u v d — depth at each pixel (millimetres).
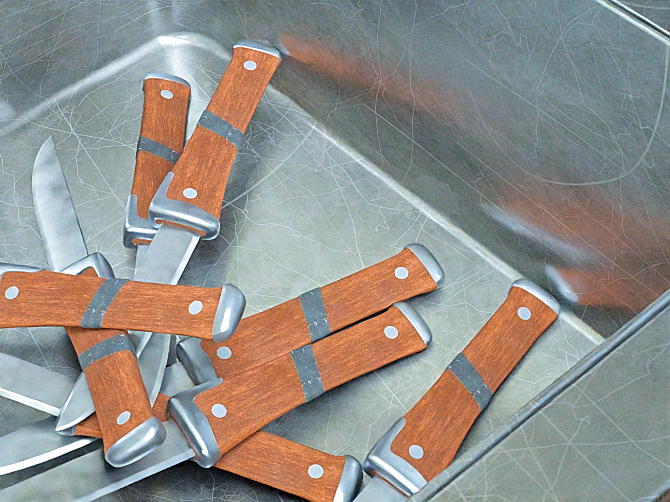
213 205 810
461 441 743
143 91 909
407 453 729
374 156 871
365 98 845
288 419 762
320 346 765
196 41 947
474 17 730
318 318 783
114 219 853
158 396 743
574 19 675
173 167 824
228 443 722
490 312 803
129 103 914
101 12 903
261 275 824
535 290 795
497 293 812
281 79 906
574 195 744
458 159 806
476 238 832
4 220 855
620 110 684
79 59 913
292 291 816
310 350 762
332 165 876
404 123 828
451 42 755
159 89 901
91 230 848
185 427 718
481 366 765
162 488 737
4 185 872
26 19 866
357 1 800
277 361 754
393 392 771
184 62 937
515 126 751
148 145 863
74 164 882
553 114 723
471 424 749
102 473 700
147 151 859
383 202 857
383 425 758
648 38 645
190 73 930
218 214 809
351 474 726
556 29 688
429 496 499
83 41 907
